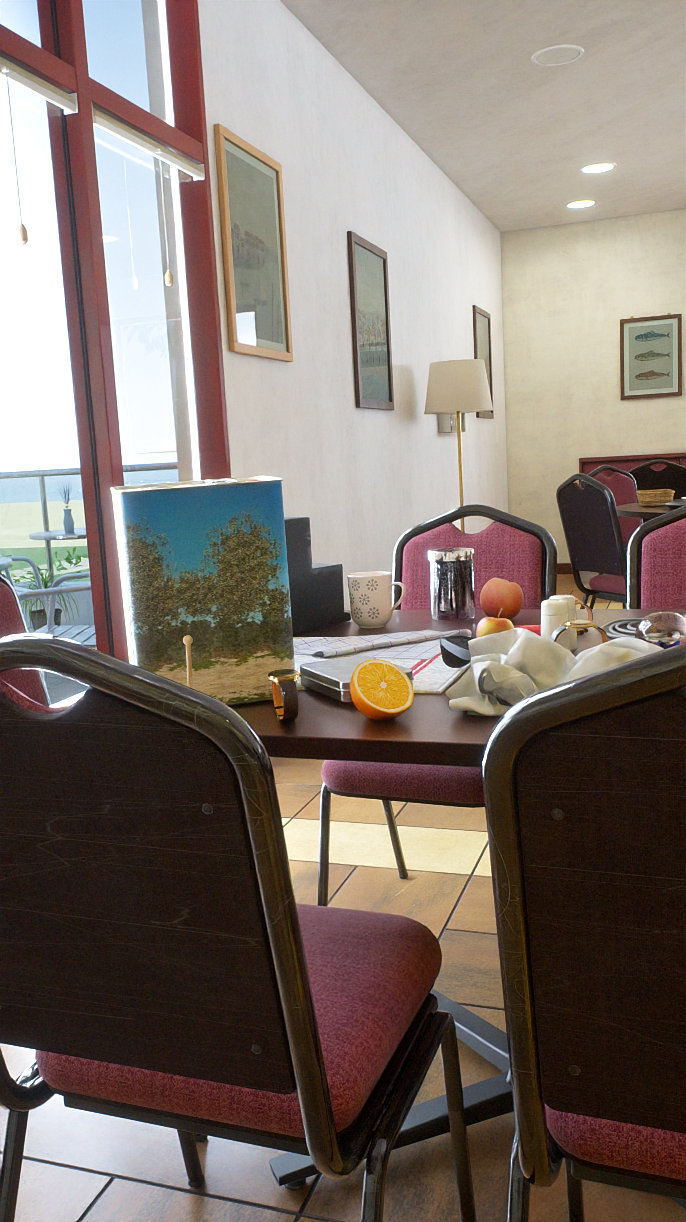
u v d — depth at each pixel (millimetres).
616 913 790
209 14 3315
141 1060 977
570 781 759
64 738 852
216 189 3359
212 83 3334
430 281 6081
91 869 901
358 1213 1473
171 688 802
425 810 3102
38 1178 1583
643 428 8151
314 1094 911
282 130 3899
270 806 809
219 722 790
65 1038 1002
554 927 814
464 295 6980
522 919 820
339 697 1345
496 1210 1464
